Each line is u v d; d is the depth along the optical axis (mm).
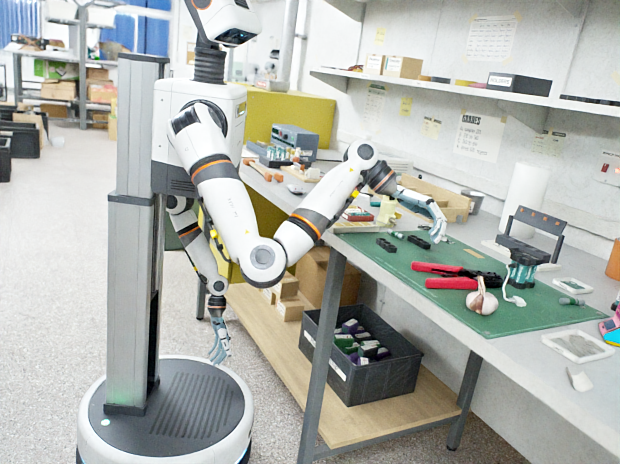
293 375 1874
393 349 1974
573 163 1446
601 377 769
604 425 658
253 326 2180
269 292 2392
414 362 1813
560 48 1504
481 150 1745
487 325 883
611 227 1337
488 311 896
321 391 1454
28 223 3494
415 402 1816
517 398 1678
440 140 1925
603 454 1422
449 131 1881
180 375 1669
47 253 3065
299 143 2120
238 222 958
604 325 903
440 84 1566
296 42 3038
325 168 2097
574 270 1247
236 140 1238
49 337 2227
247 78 10770
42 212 3743
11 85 10087
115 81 10919
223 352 1646
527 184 1421
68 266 2932
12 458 1577
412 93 2062
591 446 1453
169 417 1472
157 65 1193
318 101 2597
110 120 6687
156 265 1434
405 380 1822
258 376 2157
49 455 1607
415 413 1755
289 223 974
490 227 1536
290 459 1727
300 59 2998
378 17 2302
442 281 1005
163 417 1469
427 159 1973
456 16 1874
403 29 2147
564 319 951
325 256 2493
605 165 1351
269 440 1801
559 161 1485
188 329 2445
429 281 998
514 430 1692
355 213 1405
